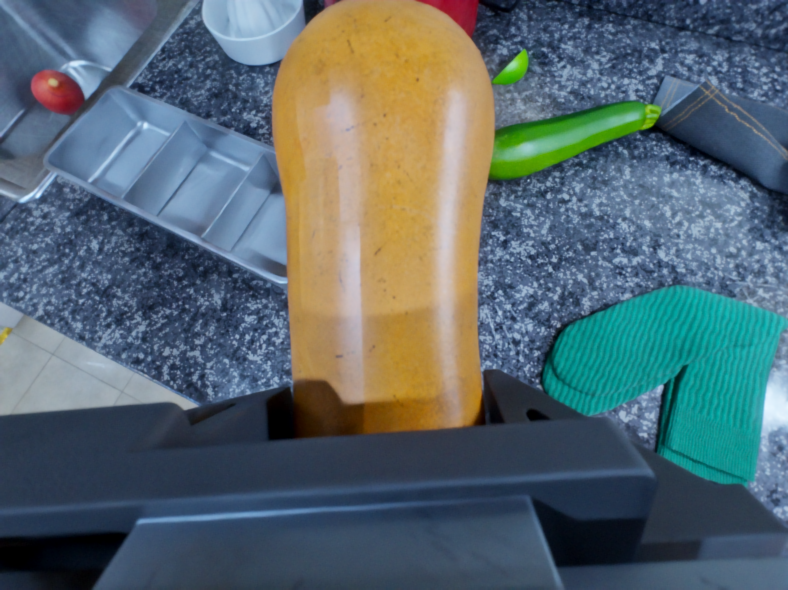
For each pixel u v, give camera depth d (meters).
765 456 0.287
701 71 0.408
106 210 0.399
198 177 0.403
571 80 0.415
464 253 0.079
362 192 0.073
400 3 0.073
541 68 0.423
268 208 0.385
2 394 1.286
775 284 0.328
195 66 0.459
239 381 0.331
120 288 0.368
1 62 0.635
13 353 1.332
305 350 0.080
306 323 0.079
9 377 1.304
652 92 0.403
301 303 0.080
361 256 0.073
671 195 0.362
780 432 0.291
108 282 0.371
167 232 0.385
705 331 0.303
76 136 0.378
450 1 0.340
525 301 0.338
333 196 0.075
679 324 0.310
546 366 0.315
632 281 0.337
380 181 0.072
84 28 0.633
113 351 0.347
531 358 0.321
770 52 0.410
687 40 0.423
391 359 0.072
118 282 0.370
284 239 0.372
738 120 0.338
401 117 0.071
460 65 0.074
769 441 0.290
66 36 0.674
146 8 0.530
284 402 0.091
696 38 0.423
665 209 0.358
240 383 0.330
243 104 0.434
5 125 0.668
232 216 0.352
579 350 0.312
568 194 0.370
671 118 0.359
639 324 0.316
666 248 0.345
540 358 0.321
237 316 0.351
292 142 0.079
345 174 0.073
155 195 0.378
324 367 0.076
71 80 0.633
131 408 0.050
